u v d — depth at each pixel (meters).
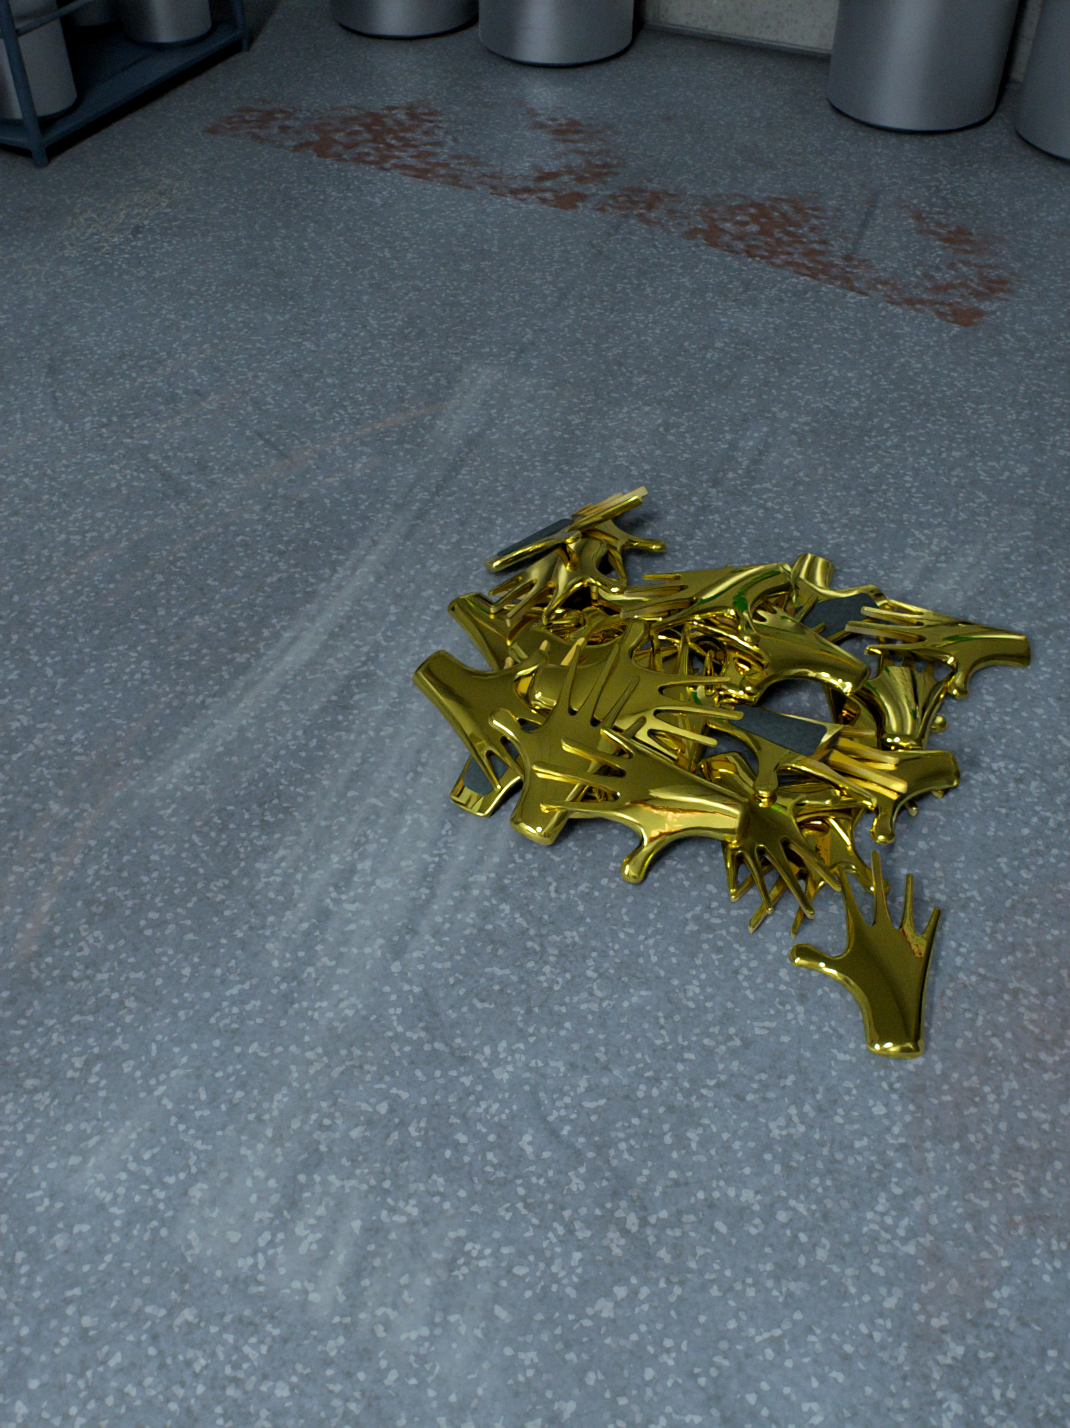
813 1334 0.660
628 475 1.159
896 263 1.425
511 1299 0.672
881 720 0.929
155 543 1.094
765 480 1.154
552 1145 0.730
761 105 1.719
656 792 0.850
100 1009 0.789
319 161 1.602
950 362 1.287
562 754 0.863
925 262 1.427
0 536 1.101
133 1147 0.729
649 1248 0.690
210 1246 0.691
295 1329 0.662
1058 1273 0.681
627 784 0.851
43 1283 0.678
